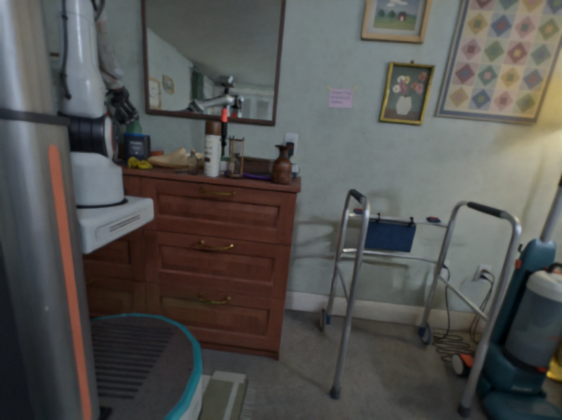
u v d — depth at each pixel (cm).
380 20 124.1
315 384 114.4
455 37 123.3
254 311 117.5
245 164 125.8
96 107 63.0
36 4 41.6
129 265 116.2
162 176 102.8
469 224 146.3
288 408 102.5
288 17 127.2
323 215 151.1
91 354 60.7
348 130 138.3
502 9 119.2
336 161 142.8
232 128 142.4
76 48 59.5
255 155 145.2
